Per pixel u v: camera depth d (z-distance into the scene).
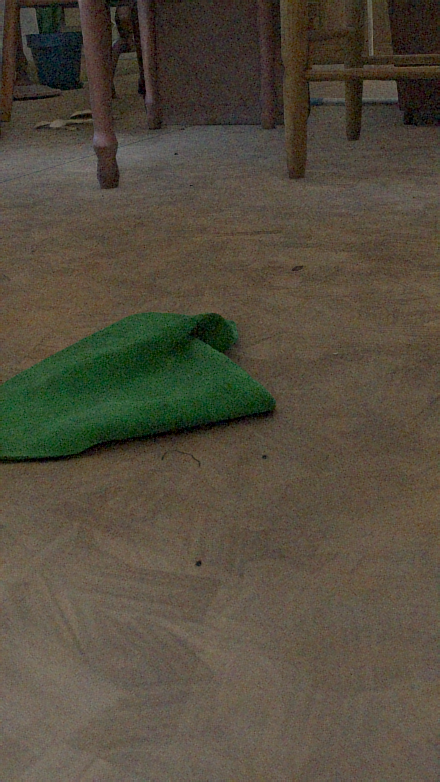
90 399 0.521
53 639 0.326
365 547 0.373
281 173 1.285
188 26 1.856
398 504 0.404
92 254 0.879
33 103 2.829
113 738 0.279
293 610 0.335
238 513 0.404
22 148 1.724
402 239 0.875
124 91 3.135
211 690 0.297
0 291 0.770
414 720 0.279
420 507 0.401
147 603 0.344
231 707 0.289
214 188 1.195
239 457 0.455
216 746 0.274
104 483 0.436
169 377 0.547
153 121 1.905
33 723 0.286
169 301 0.717
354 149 1.482
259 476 0.435
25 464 0.460
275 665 0.307
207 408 0.481
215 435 0.481
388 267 0.781
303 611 0.335
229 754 0.270
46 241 0.945
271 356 0.589
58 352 0.610
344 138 1.622
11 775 0.266
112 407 0.487
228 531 0.390
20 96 2.965
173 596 0.347
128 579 0.360
